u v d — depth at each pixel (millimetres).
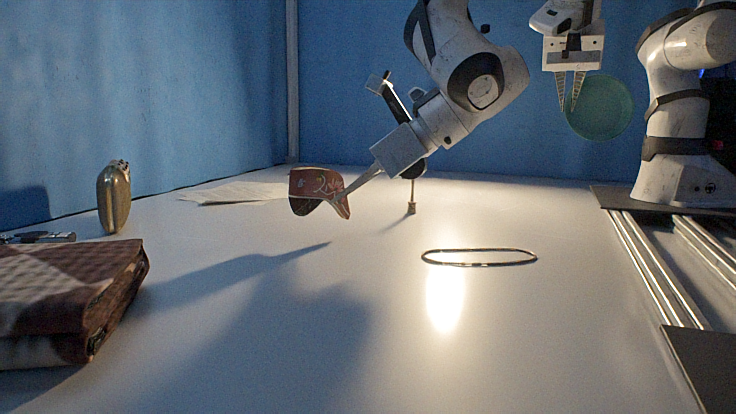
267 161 1827
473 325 601
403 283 730
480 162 1806
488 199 1347
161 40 1287
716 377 429
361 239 947
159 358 512
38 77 996
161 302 647
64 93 1054
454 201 1311
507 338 570
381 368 502
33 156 995
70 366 495
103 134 1144
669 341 491
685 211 1071
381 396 455
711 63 1043
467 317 622
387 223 1070
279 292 687
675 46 1087
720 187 1133
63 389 457
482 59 750
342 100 1906
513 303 668
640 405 452
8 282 507
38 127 1001
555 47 1034
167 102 1329
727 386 416
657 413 442
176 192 1346
